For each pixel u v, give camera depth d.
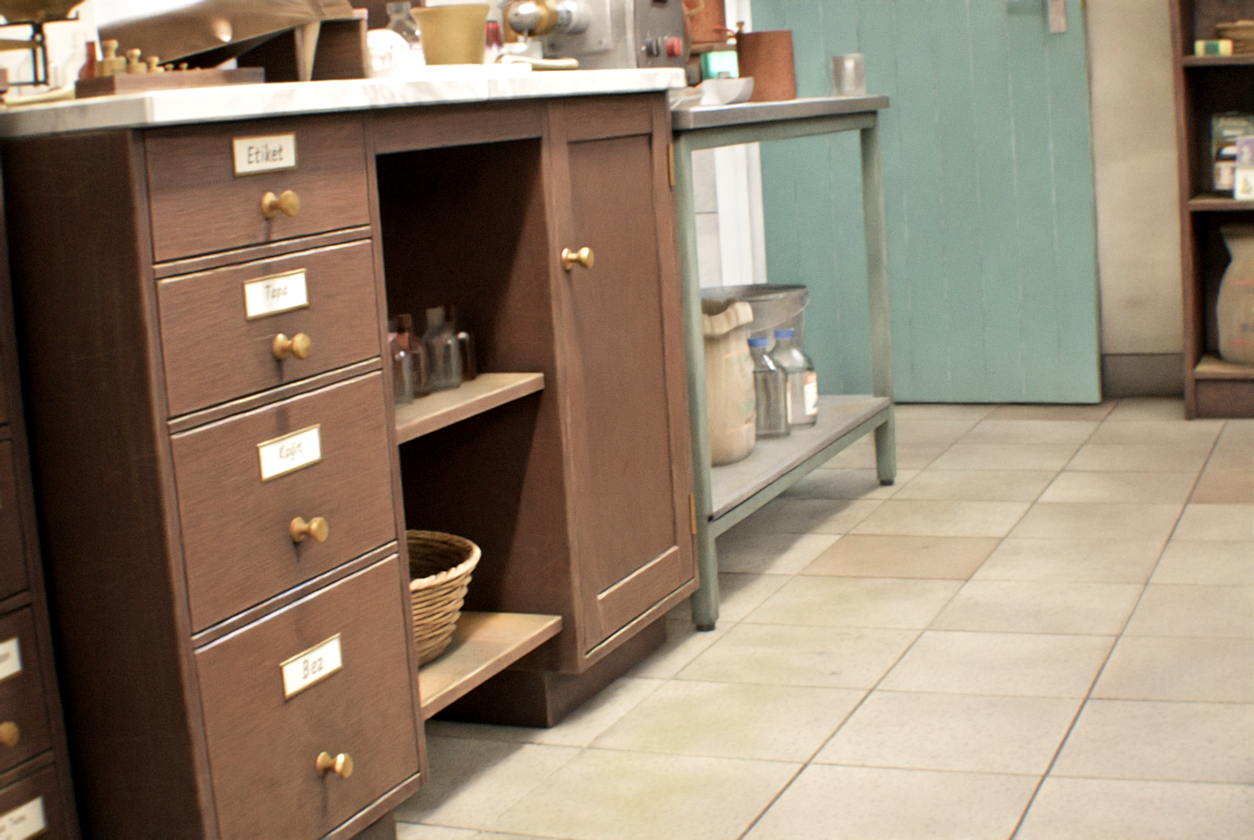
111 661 1.752
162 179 1.687
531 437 2.499
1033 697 2.550
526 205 2.444
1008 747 2.365
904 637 2.883
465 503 2.554
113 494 1.715
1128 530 3.438
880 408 3.872
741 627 3.002
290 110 1.836
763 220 5.023
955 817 2.150
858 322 4.964
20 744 1.701
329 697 1.955
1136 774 2.228
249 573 1.821
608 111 2.612
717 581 3.297
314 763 1.926
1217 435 4.264
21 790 1.700
